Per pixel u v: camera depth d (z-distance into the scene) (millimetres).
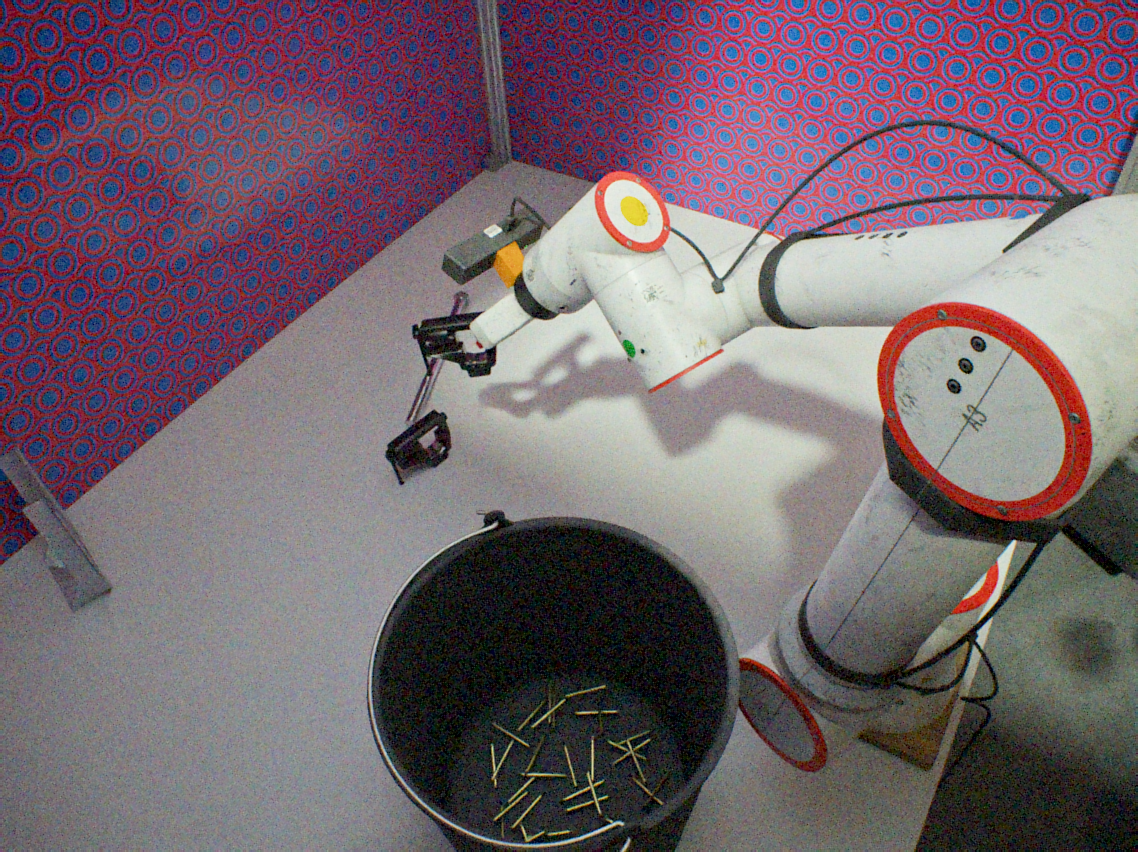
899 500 505
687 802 655
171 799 878
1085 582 2027
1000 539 483
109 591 1066
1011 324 365
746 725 911
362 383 1315
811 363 1300
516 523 781
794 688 695
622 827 568
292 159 1300
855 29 1230
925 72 1215
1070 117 1142
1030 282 386
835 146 1369
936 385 418
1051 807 1664
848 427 1205
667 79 1455
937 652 755
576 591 845
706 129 1478
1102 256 397
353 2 1285
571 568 821
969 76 1184
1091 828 1627
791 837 827
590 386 1287
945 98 1223
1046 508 394
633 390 1276
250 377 1337
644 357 764
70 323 1073
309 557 1092
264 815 864
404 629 735
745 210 1543
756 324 796
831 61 1281
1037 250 413
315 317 1434
